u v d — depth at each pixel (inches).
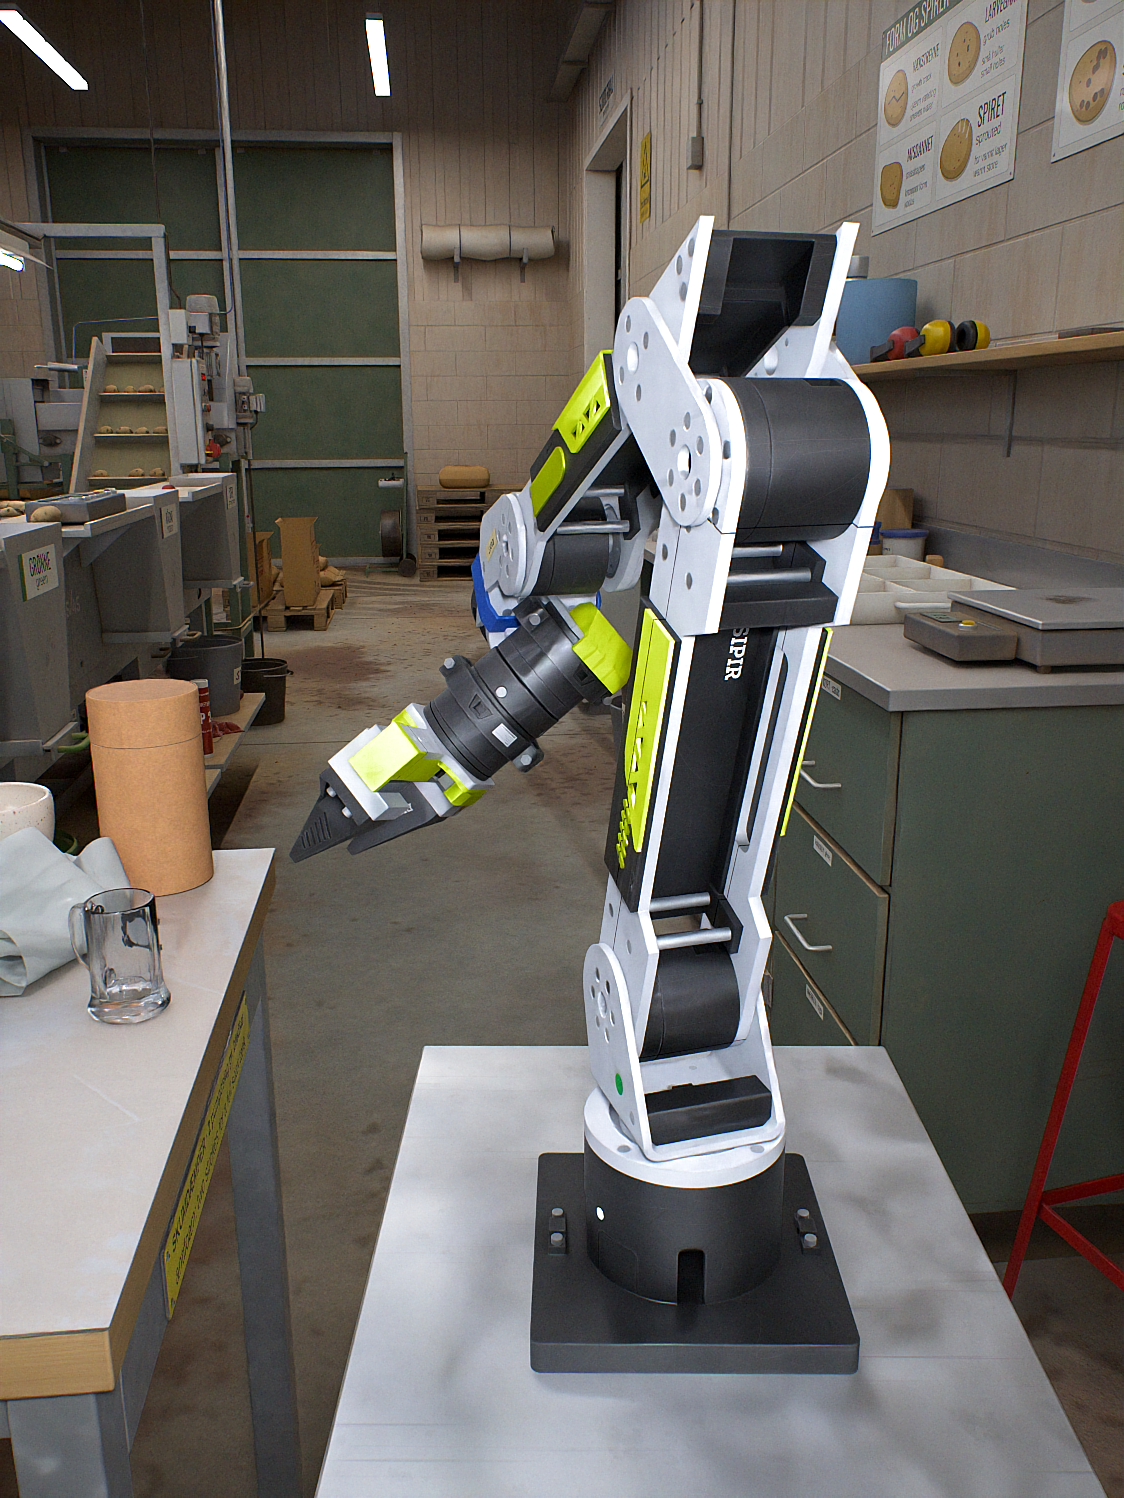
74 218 394.89
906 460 124.68
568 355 408.80
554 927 122.52
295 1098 91.87
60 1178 22.71
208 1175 29.39
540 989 109.21
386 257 403.88
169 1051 27.27
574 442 21.21
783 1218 23.89
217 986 30.39
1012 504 102.43
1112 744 65.60
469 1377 20.75
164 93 376.69
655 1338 20.79
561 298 404.29
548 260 400.59
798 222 157.45
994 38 102.65
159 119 378.61
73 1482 20.24
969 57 107.37
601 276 358.38
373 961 115.07
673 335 17.29
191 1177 27.44
